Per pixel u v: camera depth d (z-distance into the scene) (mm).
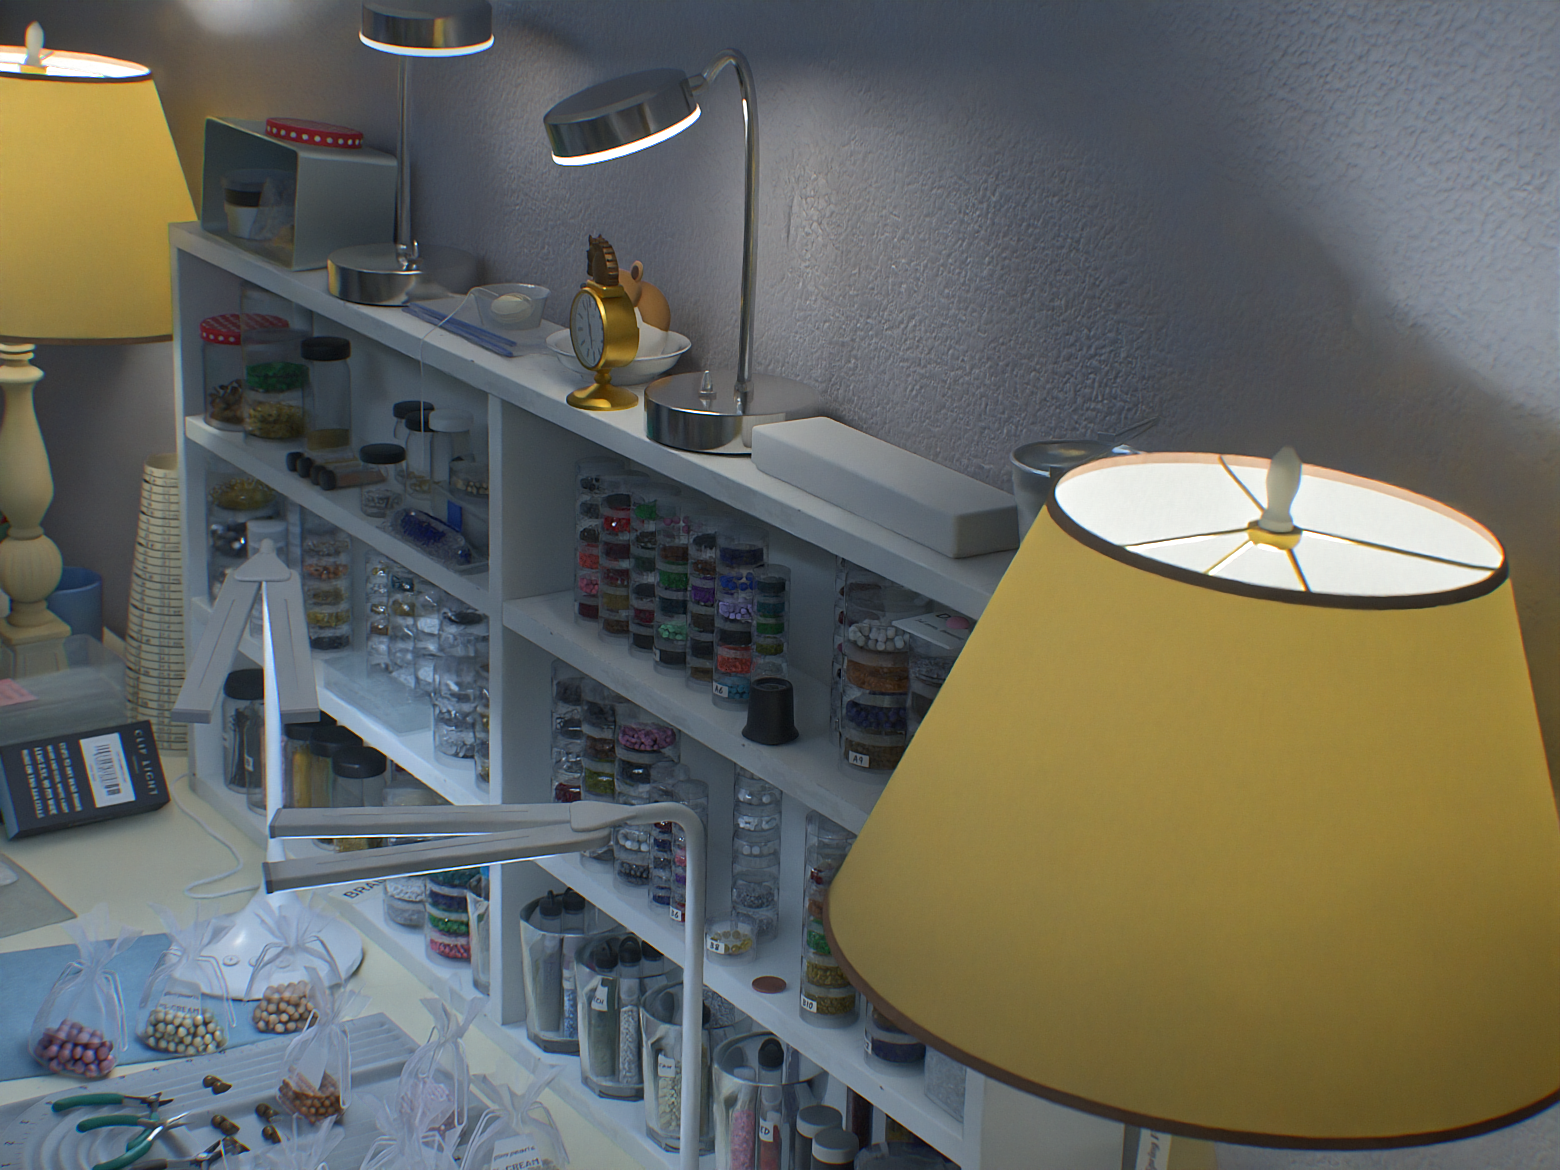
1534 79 1357
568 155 1762
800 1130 1836
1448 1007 1215
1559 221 1357
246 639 2459
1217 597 1207
